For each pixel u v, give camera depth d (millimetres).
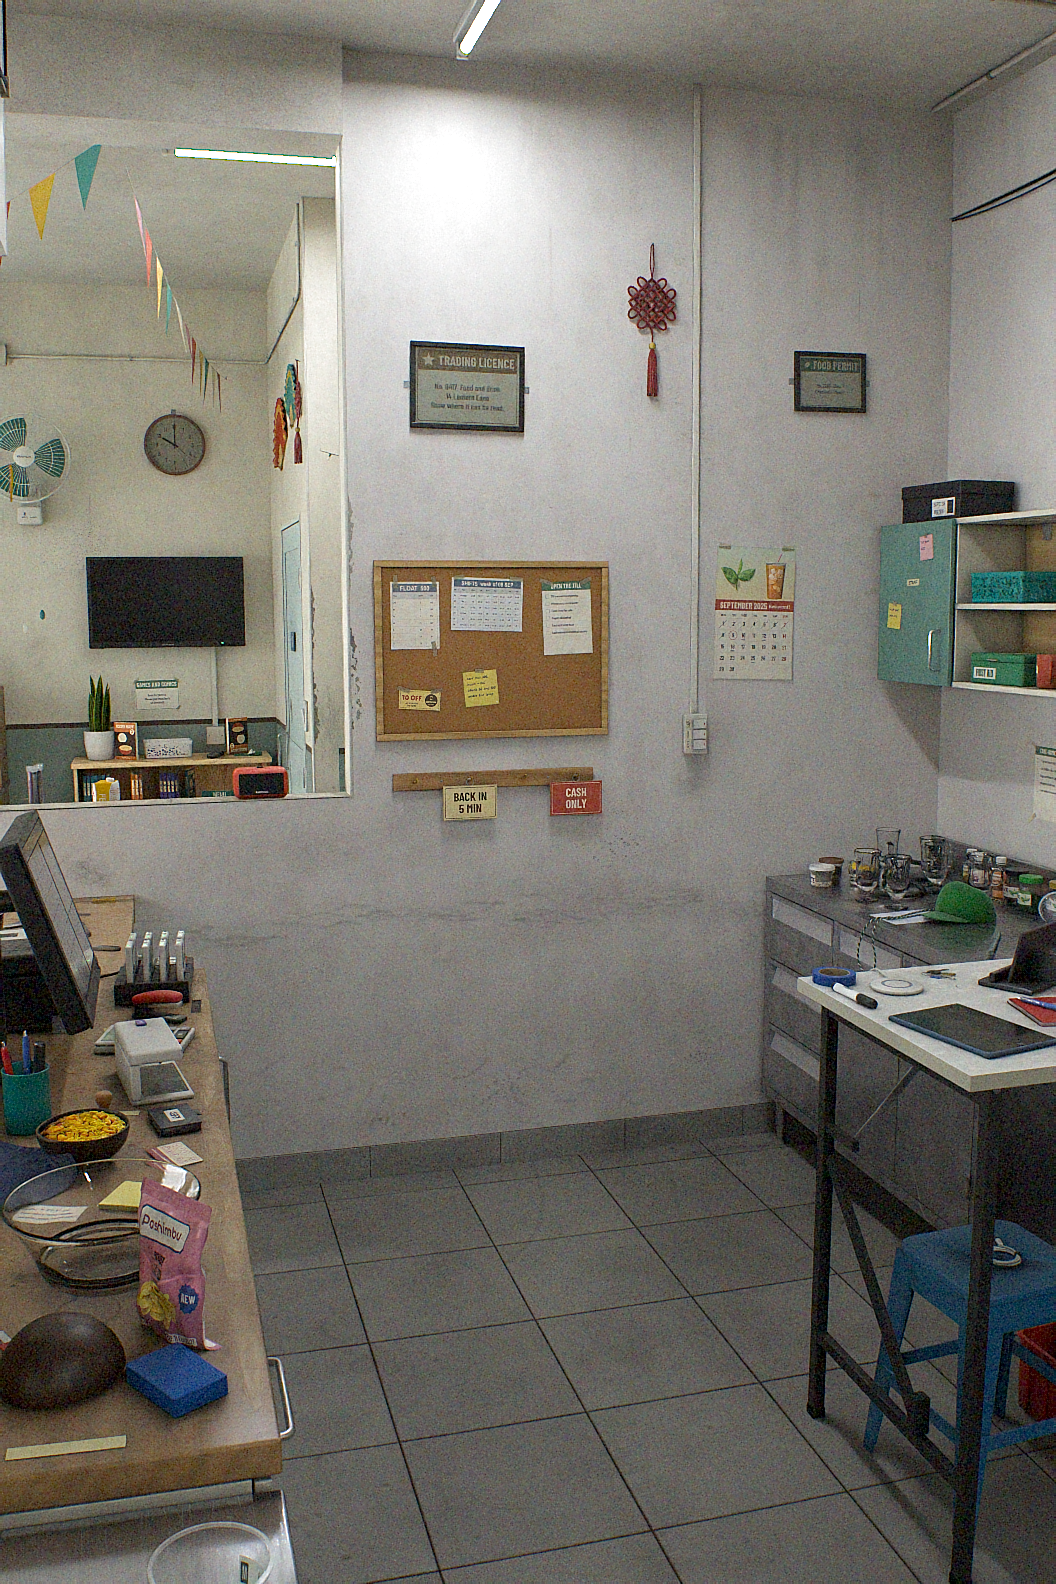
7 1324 1489
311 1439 2755
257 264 5987
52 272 6055
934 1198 3363
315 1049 3966
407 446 3821
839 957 3804
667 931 4216
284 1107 3963
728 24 3489
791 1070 4124
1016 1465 2640
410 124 3712
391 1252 3581
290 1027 3938
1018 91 3818
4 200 2680
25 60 3380
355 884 3937
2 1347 1436
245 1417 1319
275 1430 1297
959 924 3586
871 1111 3657
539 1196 3924
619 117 3862
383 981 3995
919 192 4136
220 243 5625
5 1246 1676
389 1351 3093
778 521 4145
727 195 3976
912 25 3479
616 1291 3368
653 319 3949
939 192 4154
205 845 3810
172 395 6463
